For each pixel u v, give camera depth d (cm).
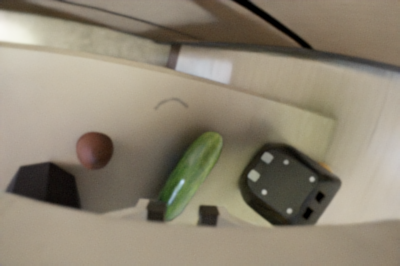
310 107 43.6
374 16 13.9
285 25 26.3
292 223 20.0
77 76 12.5
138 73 14.7
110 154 14.7
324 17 19.0
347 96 36.6
